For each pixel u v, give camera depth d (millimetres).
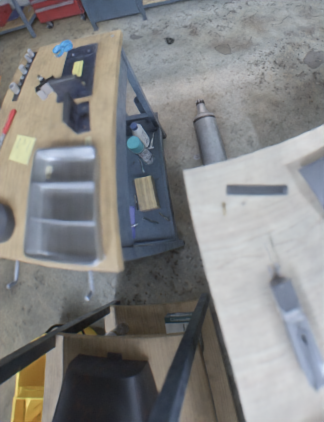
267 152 457
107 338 194
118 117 577
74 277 523
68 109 423
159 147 1021
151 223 735
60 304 389
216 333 348
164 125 1304
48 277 482
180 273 624
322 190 339
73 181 341
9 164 340
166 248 511
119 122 573
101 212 300
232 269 259
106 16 2048
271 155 450
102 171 369
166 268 642
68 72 559
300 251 270
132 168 951
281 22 2047
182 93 1498
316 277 218
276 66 1632
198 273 626
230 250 291
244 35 1937
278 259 265
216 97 1457
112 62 622
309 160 426
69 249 225
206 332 347
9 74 1644
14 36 2148
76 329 221
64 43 676
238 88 1504
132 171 938
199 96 1471
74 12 2116
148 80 1600
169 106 1417
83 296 454
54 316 334
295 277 228
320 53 1694
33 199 273
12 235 211
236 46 1836
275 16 2126
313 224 310
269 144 1162
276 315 172
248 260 271
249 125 1274
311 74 1538
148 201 781
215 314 453
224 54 1773
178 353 158
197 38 1945
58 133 431
